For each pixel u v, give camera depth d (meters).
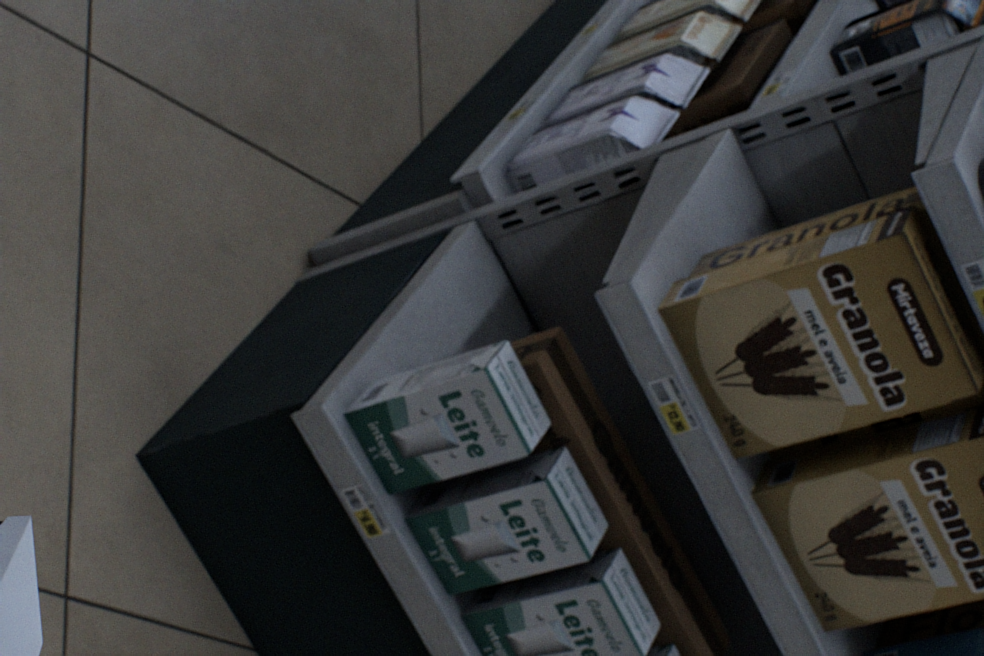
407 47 2.754
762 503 1.916
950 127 1.780
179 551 2.115
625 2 2.736
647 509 2.049
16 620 0.282
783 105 2.079
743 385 1.863
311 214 2.467
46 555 1.959
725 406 1.881
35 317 2.032
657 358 1.857
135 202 2.204
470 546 1.989
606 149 2.280
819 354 1.819
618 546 2.025
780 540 1.931
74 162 2.141
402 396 1.931
